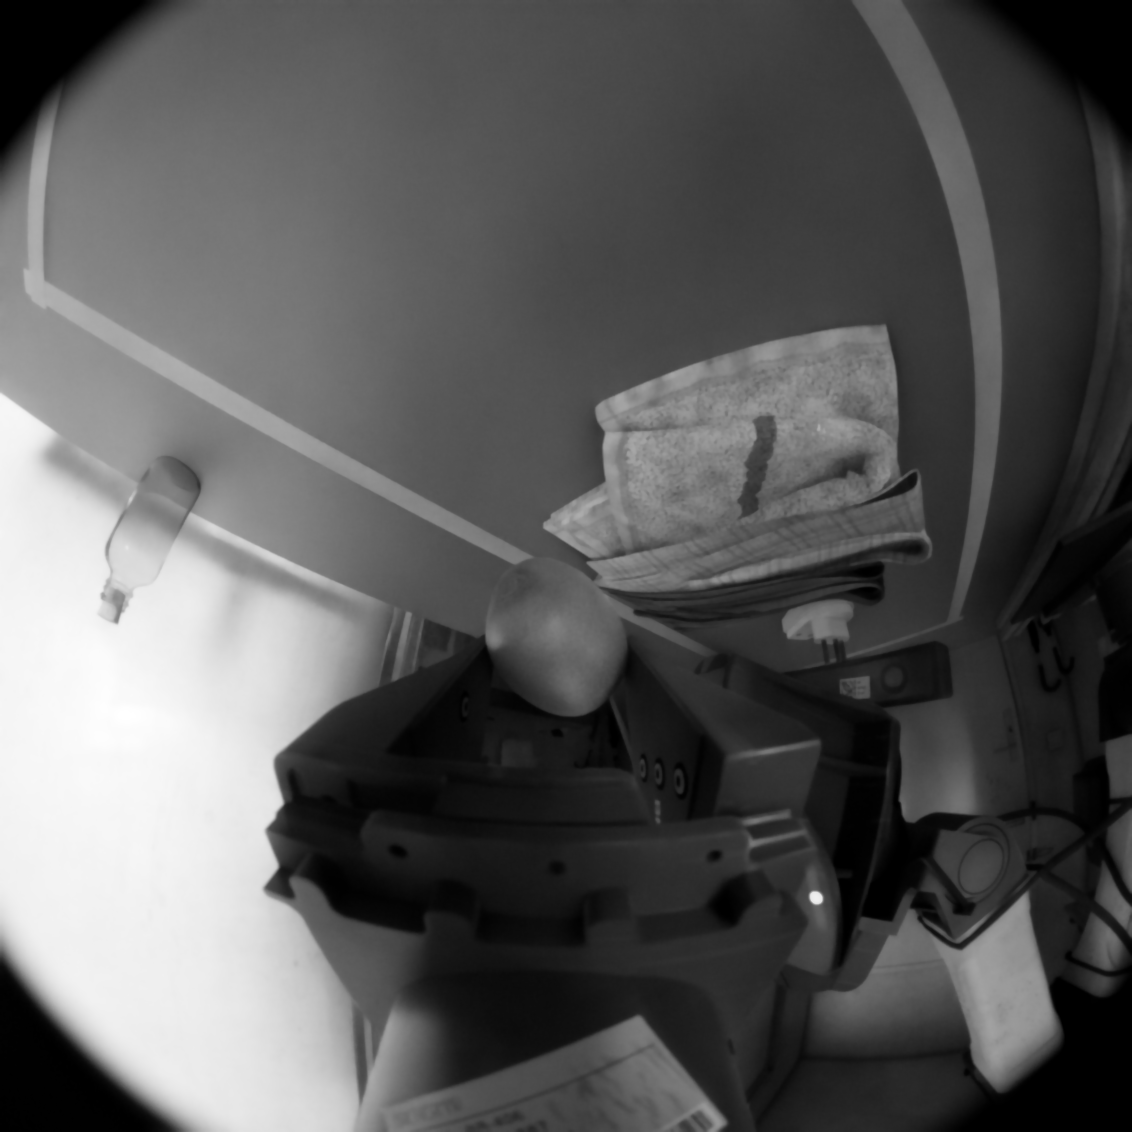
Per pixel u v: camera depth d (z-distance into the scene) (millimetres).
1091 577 145
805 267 89
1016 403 104
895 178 56
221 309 96
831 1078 484
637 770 107
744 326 111
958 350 96
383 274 98
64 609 182
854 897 83
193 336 102
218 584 332
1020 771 872
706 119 58
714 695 83
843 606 244
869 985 811
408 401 143
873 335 97
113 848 141
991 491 155
